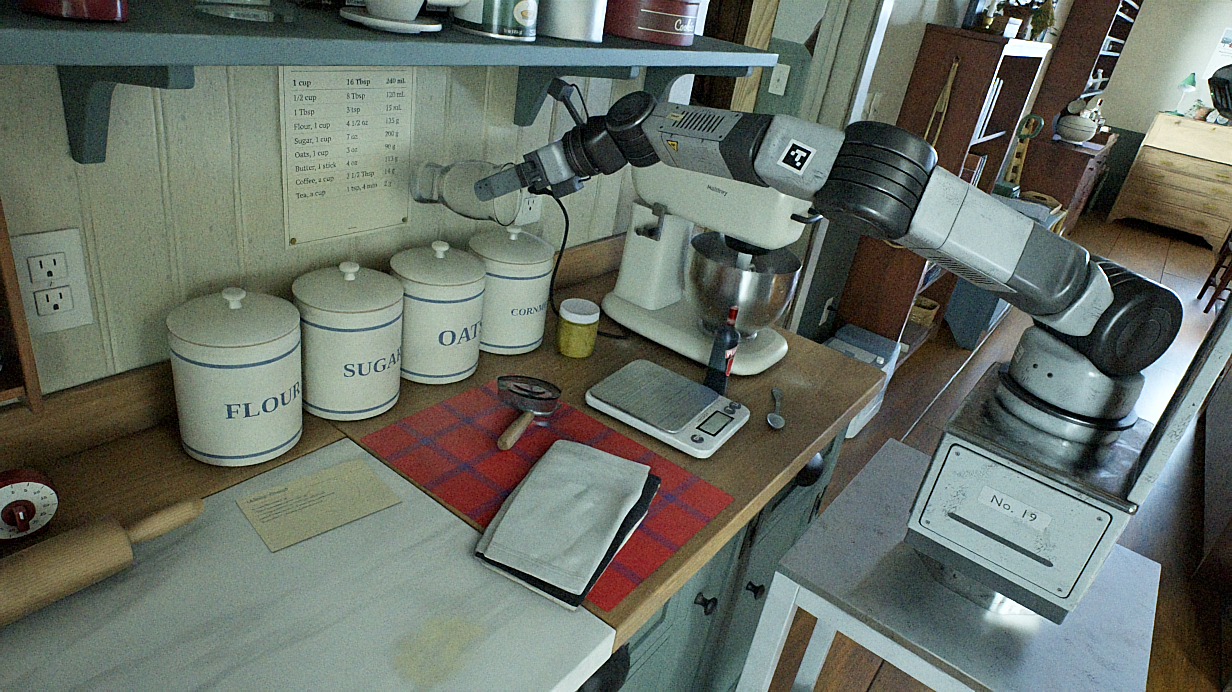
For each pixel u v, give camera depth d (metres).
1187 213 7.137
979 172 3.447
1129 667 0.929
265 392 0.888
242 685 0.667
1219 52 7.092
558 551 0.852
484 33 0.889
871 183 0.742
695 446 1.085
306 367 1.002
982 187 3.677
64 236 0.806
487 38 0.880
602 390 1.170
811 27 2.930
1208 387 0.740
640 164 0.988
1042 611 0.905
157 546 0.789
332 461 0.954
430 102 1.129
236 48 0.624
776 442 1.166
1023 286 0.817
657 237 1.365
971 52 2.768
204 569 0.772
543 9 0.985
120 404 0.911
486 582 0.818
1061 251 0.821
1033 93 5.221
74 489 0.841
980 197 0.785
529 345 1.280
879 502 1.150
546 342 1.334
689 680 1.304
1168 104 7.420
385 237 1.160
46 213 0.789
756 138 0.812
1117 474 0.860
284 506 0.869
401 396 1.109
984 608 0.978
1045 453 0.876
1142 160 7.228
